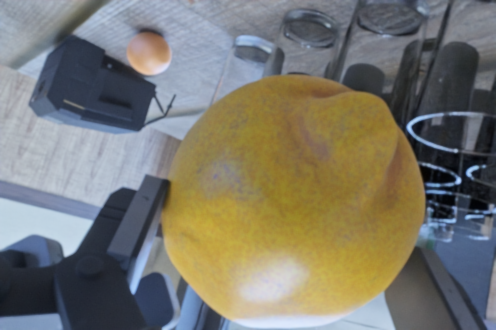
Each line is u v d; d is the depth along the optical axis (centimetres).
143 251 10.8
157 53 47.9
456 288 12.2
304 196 10.1
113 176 182.1
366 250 10.5
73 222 173.3
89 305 8.2
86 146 175.7
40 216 166.6
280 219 10.1
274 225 10.1
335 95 11.3
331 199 10.2
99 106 59.3
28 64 78.2
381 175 10.6
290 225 10.1
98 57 59.3
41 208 166.8
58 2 49.7
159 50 48.0
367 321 278.0
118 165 183.2
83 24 53.6
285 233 10.1
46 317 8.4
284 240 10.1
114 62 62.4
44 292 8.8
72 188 172.9
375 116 10.3
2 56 78.0
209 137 11.4
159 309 17.7
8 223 160.8
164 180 12.6
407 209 11.1
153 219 11.1
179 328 163.9
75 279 8.6
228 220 10.6
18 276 9.0
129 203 11.9
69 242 172.7
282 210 10.1
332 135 10.4
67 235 172.2
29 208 164.5
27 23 58.9
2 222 159.7
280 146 10.5
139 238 10.2
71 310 8.0
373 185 10.4
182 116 83.0
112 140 181.6
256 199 10.2
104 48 59.5
